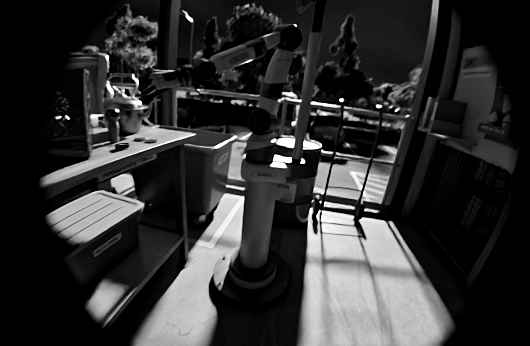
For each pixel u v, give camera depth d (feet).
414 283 4.497
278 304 3.744
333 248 5.493
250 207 3.503
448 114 5.264
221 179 5.958
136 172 5.224
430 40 5.906
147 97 2.167
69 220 2.712
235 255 4.199
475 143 4.626
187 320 3.181
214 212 6.416
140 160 2.628
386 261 5.183
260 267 3.951
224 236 5.414
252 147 3.205
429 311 3.745
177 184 3.732
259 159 3.231
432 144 6.558
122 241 3.187
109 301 2.453
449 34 5.530
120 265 3.091
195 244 4.974
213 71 2.466
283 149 5.432
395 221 7.223
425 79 6.121
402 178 7.357
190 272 4.156
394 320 3.566
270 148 3.239
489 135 4.214
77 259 2.337
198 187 5.160
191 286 3.839
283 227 6.126
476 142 4.671
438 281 4.569
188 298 3.581
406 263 5.155
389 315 3.672
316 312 3.659
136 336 2.705
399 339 3.183
